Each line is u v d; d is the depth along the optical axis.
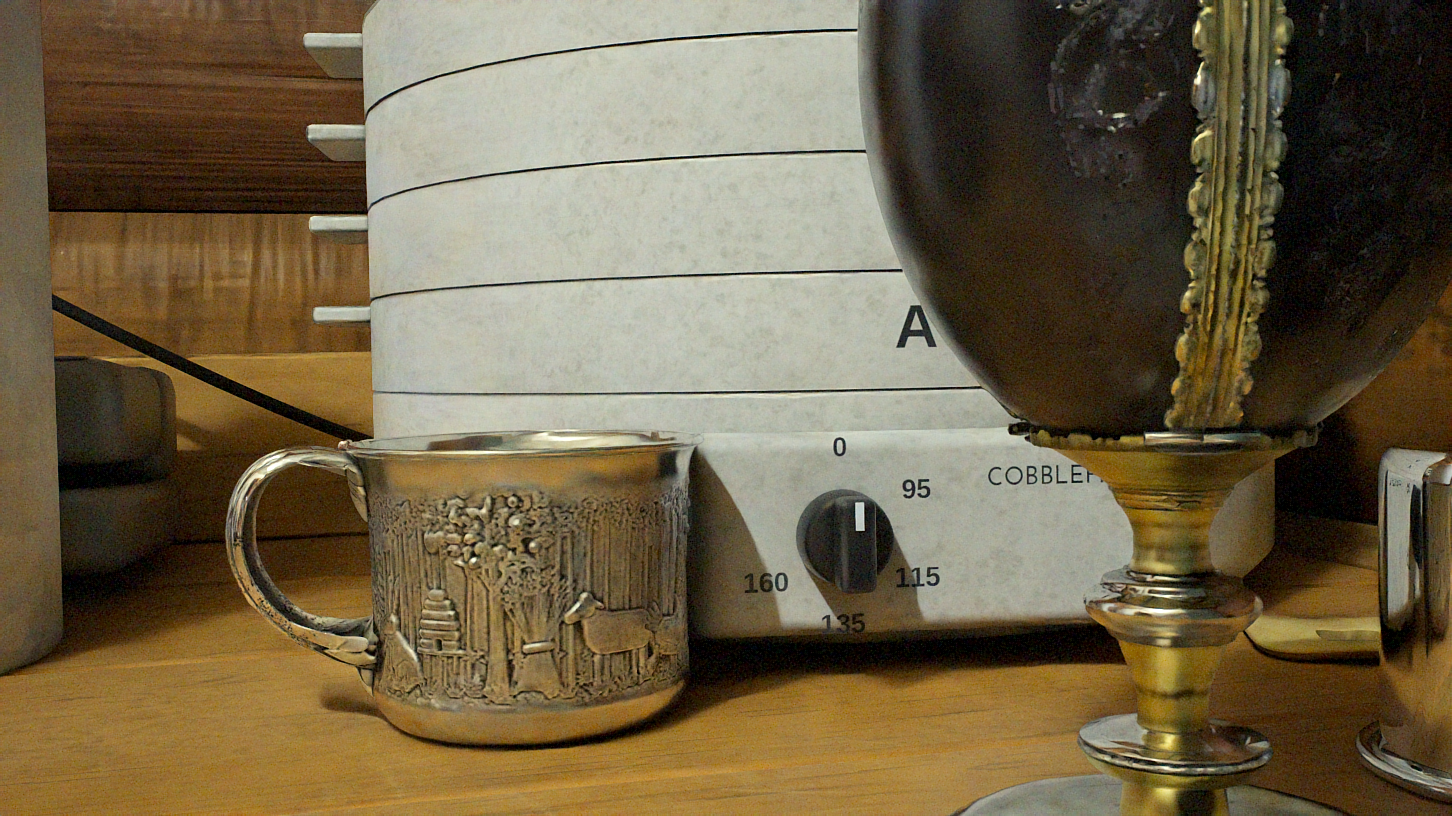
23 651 0.399
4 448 0.392
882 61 0.205
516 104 0.392
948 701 0.340
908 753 0.301
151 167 0.710
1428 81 0.176
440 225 0.415
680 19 0.369
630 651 0.310
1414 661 0.269
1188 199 0.176
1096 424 0.204
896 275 0.367
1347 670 0.365
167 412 0.606
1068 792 0.248
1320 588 0.489
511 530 0.298
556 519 0.300
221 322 0.709
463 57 0.404
